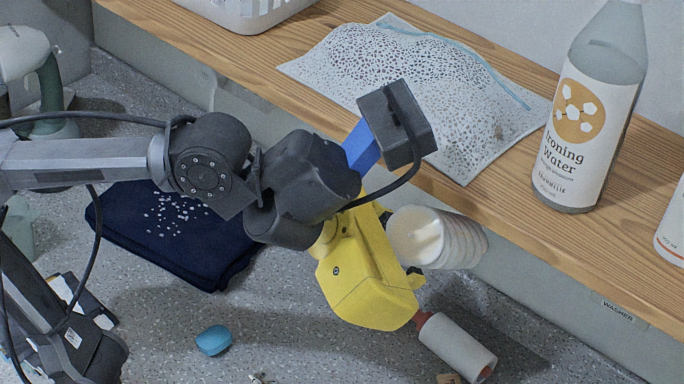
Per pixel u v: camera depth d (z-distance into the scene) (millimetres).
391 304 796
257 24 1016
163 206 1372
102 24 1612
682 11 899
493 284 1288
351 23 995
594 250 817
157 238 1310
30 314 934
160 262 1307
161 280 1314
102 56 1631
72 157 785
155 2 1069
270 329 1266
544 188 845
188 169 749
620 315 1126
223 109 1499
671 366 1144
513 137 921
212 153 738
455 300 1331
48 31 1549
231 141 757
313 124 945
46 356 967
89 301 1240
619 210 862
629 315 1116
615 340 1187
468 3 1073
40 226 1371
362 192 900
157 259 1309
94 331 1012
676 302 777
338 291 801
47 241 1349
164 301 1285
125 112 1602
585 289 1178
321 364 1229
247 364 1216
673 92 953
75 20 1588
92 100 1620
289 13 1057
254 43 1019
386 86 712
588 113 771
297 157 731
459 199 861
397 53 964
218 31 1032
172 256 1295
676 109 961
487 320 1307
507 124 947
